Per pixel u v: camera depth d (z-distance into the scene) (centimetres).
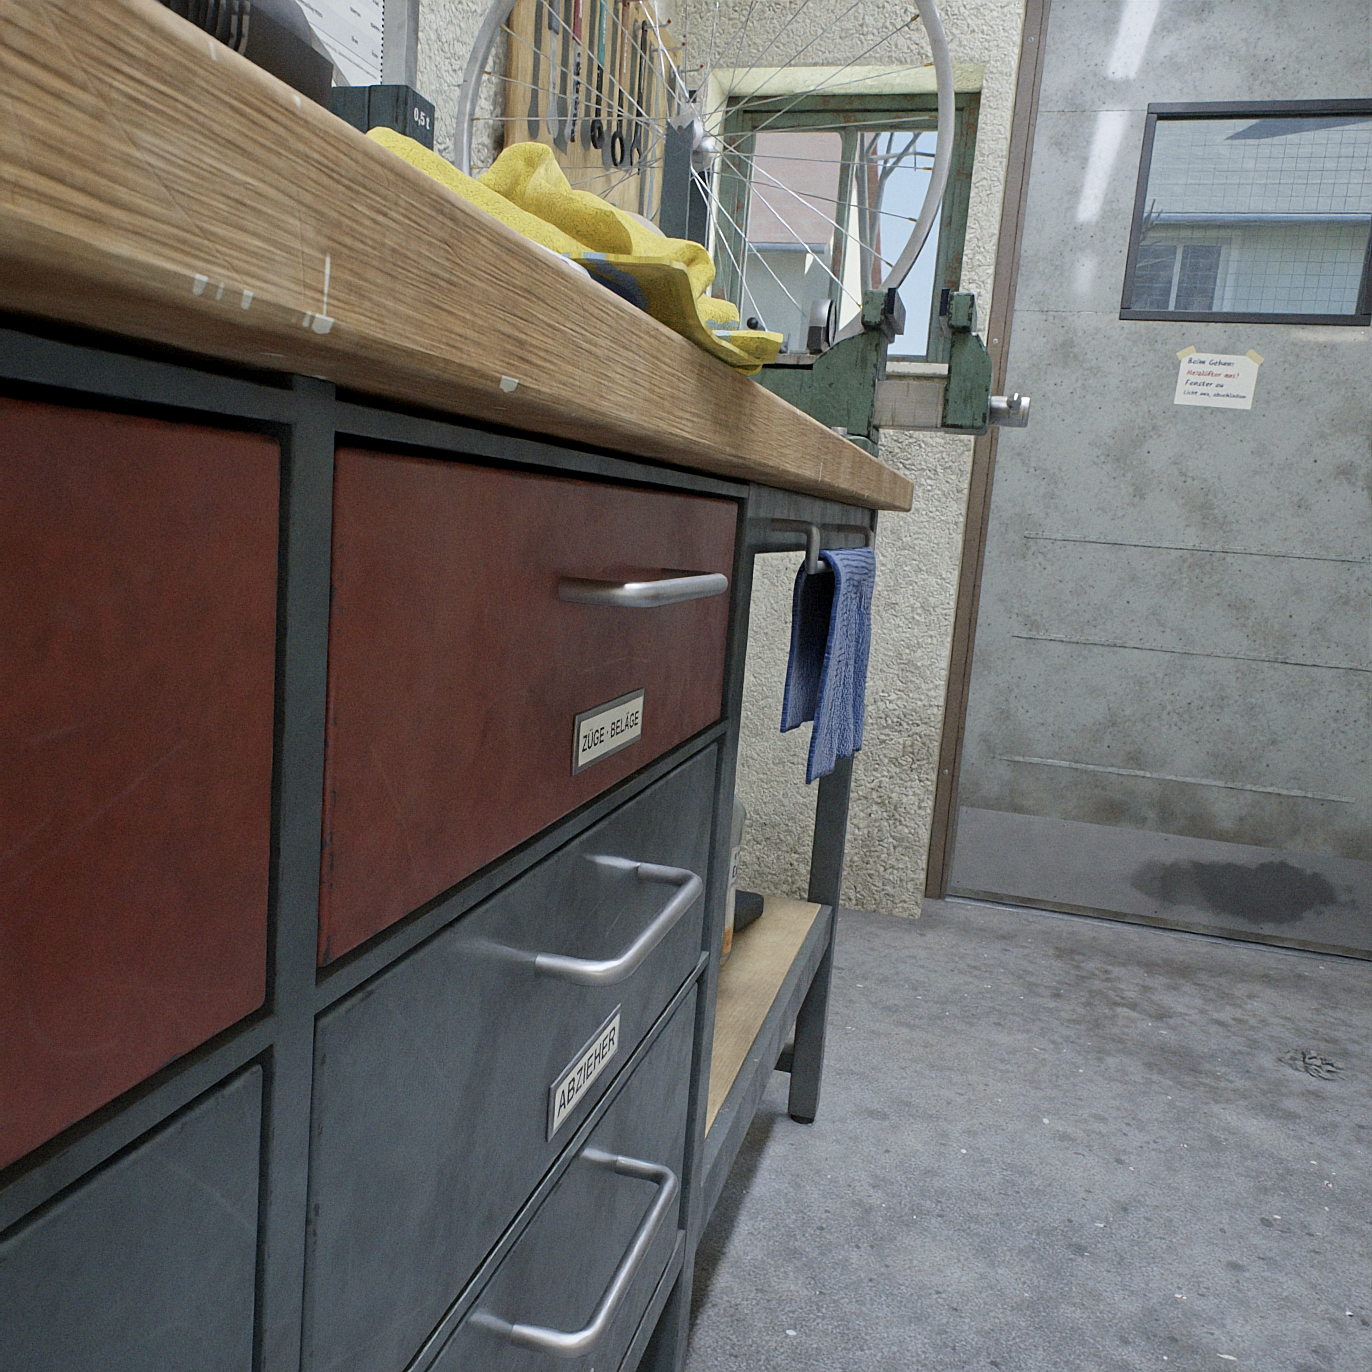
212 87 18.2
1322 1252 145.6
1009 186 249.1
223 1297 29.2
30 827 21.5
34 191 15.2
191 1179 27.4
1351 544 243.2
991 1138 165.8
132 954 24.5
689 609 65.6
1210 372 246.0
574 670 48.5
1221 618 251.1
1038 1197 152.0
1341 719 247.6
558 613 46.0
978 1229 144.0
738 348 50.4
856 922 251.2
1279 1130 175.4
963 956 236.2
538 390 31.6
